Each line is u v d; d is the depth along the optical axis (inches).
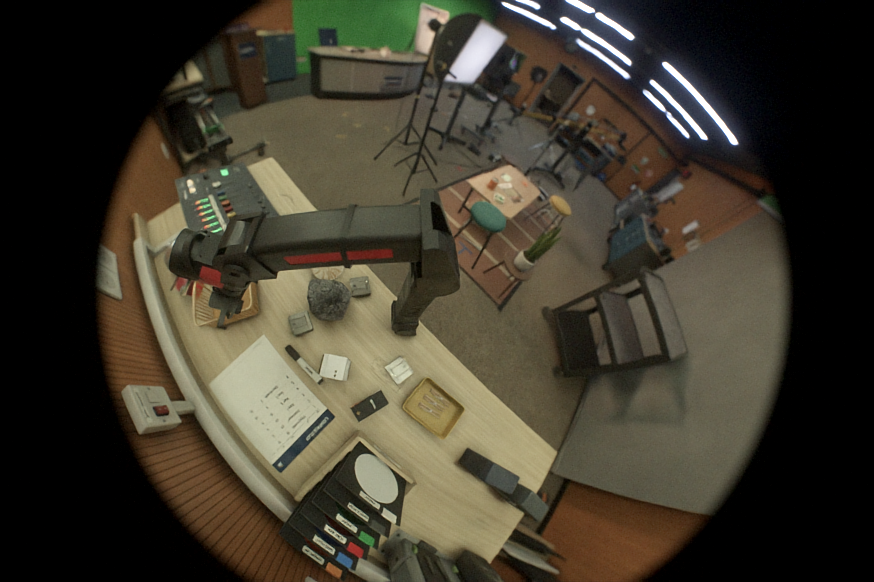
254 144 65.27
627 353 52.36
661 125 133.59
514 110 124.21
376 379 20.45
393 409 19.80
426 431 19.93
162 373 9.74
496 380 62.72
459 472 19.05
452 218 84.03
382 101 113.11
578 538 34.49
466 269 75.66
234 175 20.21
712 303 42.92
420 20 95.57
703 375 34.17
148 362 8.75
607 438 47.79
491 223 60.94
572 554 31.39
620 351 51.18
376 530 10.23
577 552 31.06
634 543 23.54
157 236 15.14
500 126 160.83
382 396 19.13
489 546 15.85
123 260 9.59
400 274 65.87
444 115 130.78
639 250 92.16
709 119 56.75
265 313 18.66
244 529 6.90
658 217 126.96
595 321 92.99
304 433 15.84
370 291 23.26
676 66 44.92
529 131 189.44
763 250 30.09
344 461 14.24
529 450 22.49
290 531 8.51
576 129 199.96
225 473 9.46
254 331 17.55
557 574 28.61
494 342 67.91
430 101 136.92
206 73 54.95
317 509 10.23
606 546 27.58
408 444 18.80
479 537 16.15
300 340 19.14
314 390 17.84
